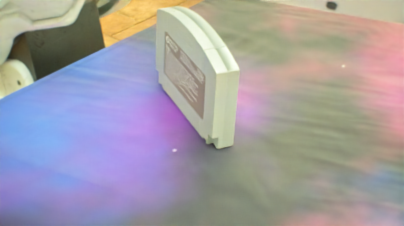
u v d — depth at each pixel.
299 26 0.798
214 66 0.571
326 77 0.711
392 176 0.588
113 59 0.721
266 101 0.671
